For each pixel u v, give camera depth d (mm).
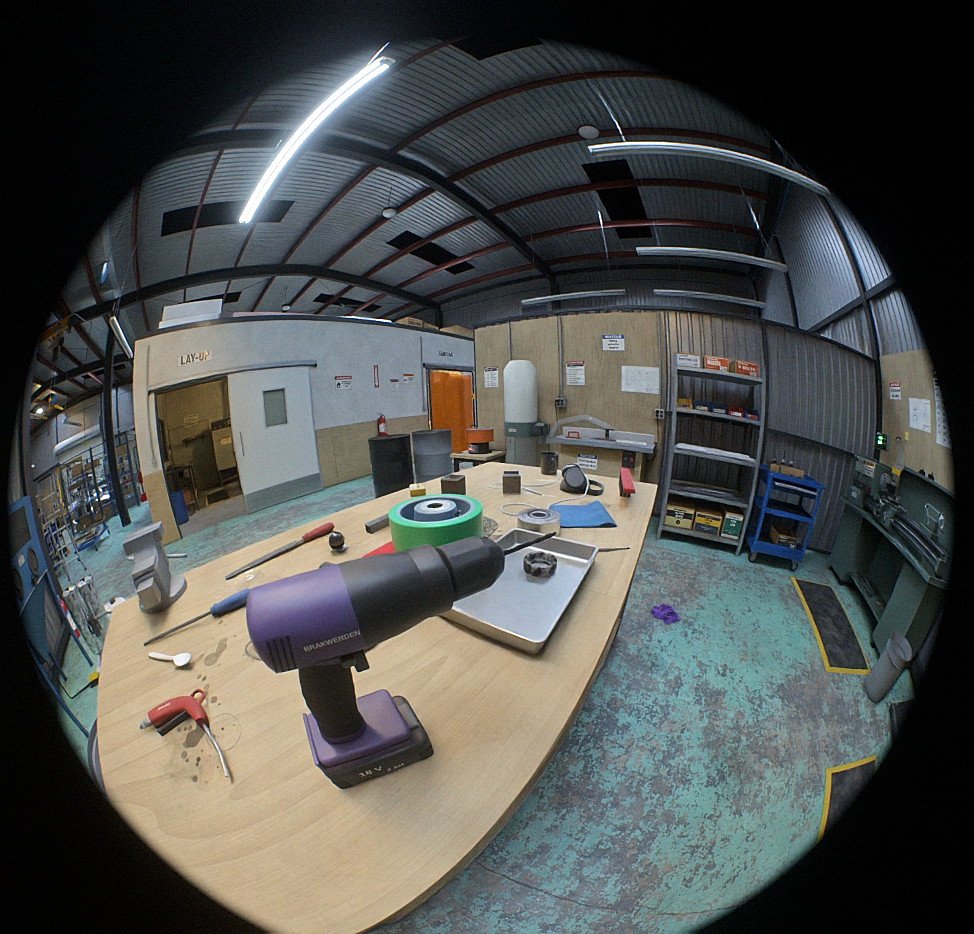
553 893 288
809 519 1435
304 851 92
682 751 722
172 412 4441
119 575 1586
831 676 586
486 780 203
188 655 273
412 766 216
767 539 1901
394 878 90
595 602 469
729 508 2173
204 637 333
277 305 7923
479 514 591
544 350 3088
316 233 4297
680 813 458
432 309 10050
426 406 6416
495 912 230
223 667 288
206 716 192
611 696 1097
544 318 2938
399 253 6217
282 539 735
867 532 908
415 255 6488
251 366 3142
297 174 1897
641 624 1529
